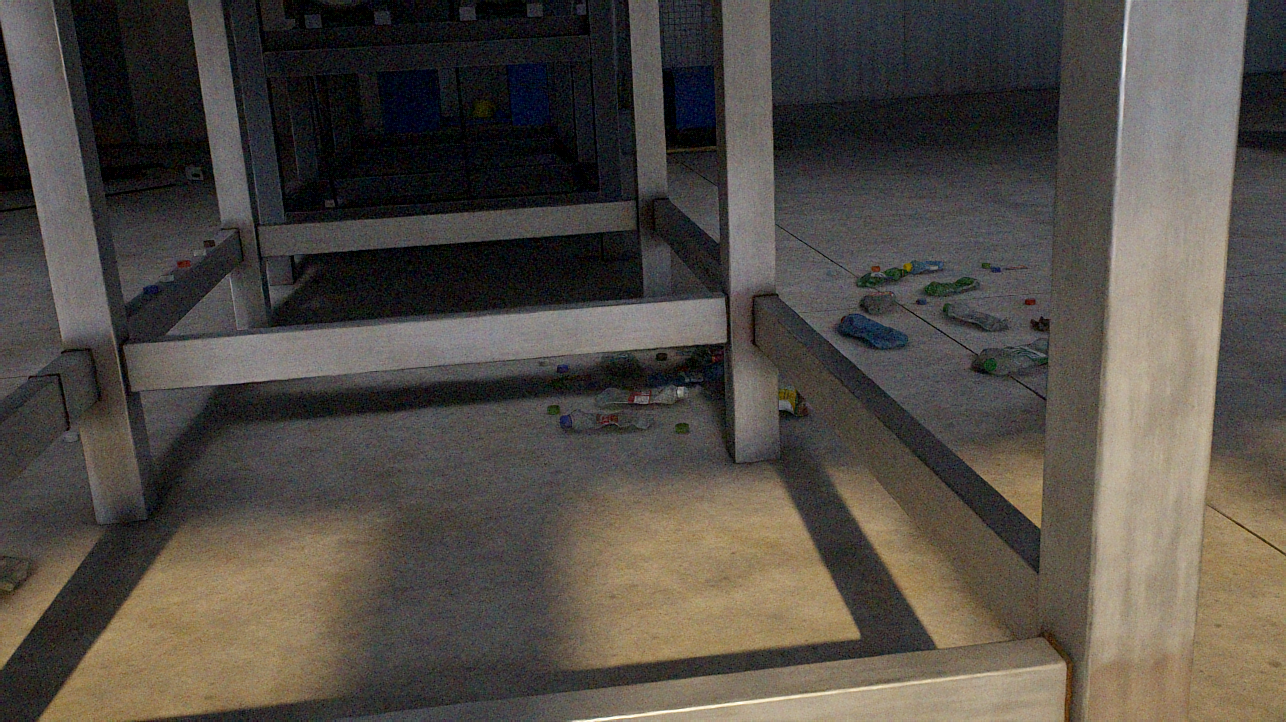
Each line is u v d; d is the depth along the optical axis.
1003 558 1.293
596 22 4.577
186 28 11.709
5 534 2.390
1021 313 3.672
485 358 2.448
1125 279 0.924
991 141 8.315
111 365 2.329
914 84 12.798
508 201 4.717
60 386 2.146
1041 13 12.773
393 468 2.639
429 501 2.442
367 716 1.014
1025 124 9.346
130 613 2.027
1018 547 1.264
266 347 2.383
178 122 11.931
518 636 1.880
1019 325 3.537
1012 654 1.057
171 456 2.794
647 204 3.882
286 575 2.139
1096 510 0.977
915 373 3.125
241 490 2.557
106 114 11.821
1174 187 0.909
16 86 2.173
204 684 1.789
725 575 2.048
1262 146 7.269
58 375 2.141
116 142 11.904
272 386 3.318
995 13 12.708
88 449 2.367
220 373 2.385
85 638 1.949
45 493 2.601
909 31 12.640
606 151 4.713
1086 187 0.944
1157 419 0.960
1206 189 0.913
